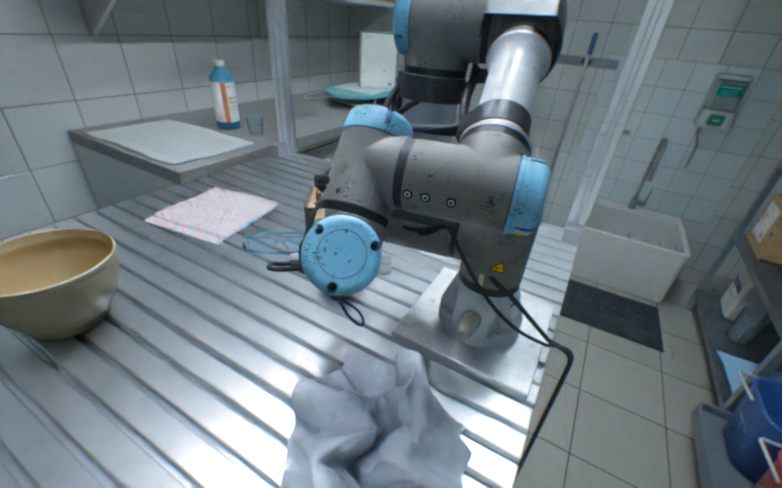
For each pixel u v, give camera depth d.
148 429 0.405
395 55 1.959
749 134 2.088
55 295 0.443
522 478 1.264
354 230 0.274
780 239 1.558
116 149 1.148
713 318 1.864
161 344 0.507
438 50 0.390
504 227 0.285
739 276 1.870
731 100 1.990
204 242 0.731
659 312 2.095
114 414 0.429
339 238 0.272
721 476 1.187
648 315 2.056
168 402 0.440
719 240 2.381
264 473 0.376
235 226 0.784
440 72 0.401
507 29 0.350
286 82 1.119
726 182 2.233
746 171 2.167
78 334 0.526
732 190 2.238
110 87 1.342
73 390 0.439
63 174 1.305
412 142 0.297
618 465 1.327
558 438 1.398
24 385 0.439
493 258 0.468
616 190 2.554
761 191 1.748
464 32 0.375
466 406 0.459
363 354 0.518
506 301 0.505
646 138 2.340
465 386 0.484
